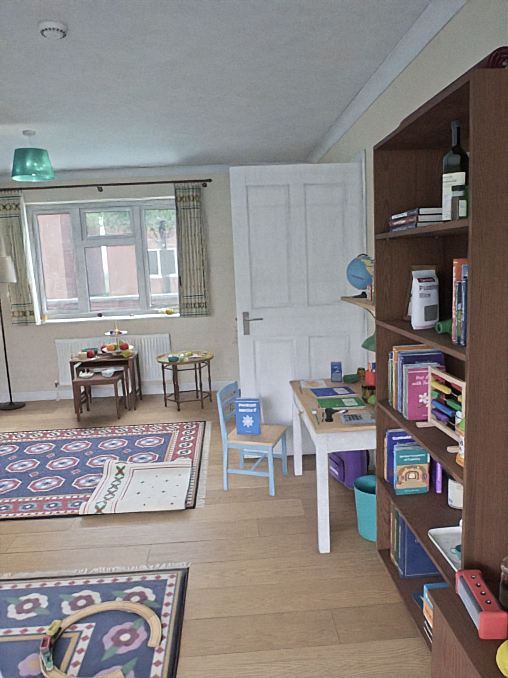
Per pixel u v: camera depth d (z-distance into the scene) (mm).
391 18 2089
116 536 2627
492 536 1378
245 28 2128
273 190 3306
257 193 3303
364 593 2091
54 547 2544
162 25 2063
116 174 5143
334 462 3094
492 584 1347
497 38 1636
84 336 5387
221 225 5288
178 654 1797
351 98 3155
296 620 1952
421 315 1766
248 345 3450
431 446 1619
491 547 1383
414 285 1760
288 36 2224
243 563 2343
